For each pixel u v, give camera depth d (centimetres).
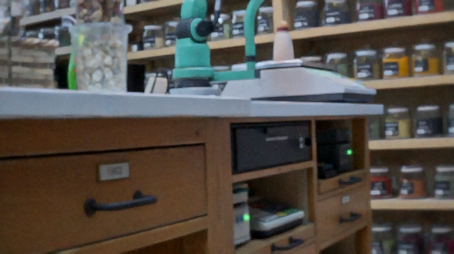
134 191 90.0
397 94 318.6
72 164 79.4
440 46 299.0
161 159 96.3
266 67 200.6
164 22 403.7
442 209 303.3
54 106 72.9
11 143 70.7
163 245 112.8
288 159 157.9
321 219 174.9
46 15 415.4
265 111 138.8
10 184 70.2
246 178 138.2
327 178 190.9
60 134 77.8
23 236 71.2
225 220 129.2
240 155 136.6
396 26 288.7
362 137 213.7
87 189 81.5
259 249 140.9
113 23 122.7
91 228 81.5
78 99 76.6
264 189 178.1
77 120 80.7
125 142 88.9
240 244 145.8
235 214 141.4
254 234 152.5
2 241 68.3
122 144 88.3
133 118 90.9
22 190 71.7
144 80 412.8
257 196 175.7
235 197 142.3
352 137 215.3
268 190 177.6
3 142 69.7
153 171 94.3
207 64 182.0
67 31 440.0
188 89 177.0
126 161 88.7
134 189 90.1
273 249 146.1
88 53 119.1
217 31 345.8
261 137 145.8
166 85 144.6
